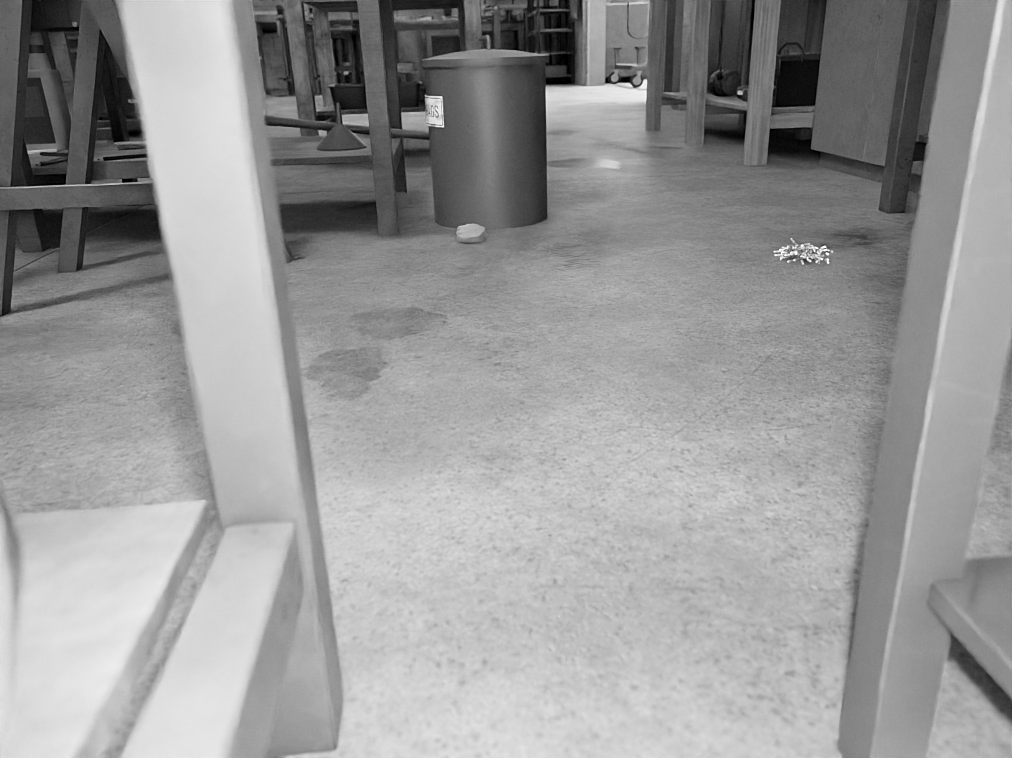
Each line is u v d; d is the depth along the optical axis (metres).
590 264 1.767
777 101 3.160
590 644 0.635
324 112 3.592
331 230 2.211
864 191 2.502
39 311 1.559
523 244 1.974
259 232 0.416
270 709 0.393
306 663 0.514
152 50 0.380
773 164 3.134
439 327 1.390
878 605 0.468
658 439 0.964
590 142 4.119
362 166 3.503
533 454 0.938
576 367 1.193
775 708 0.569
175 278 0.419
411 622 0.667
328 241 2.079
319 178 3.189
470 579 0.719
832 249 1.819
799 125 3.088
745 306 1.445
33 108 2.393
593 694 0.586
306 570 0.490
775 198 2.444
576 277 1.669
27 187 1.448
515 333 1.347
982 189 0.368
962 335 0.394
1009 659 0.389
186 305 0.425
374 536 0.788
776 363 1.182
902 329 0.425
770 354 1.217
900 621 0.455
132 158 2.172
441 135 2.116
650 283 1.608
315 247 2.017
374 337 1.351
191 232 0.412
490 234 2.096
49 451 0.988
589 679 0.600
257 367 0.441
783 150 3.531
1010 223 0.375
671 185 2.745
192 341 0.432
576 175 3.042
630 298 1.515
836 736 0.545
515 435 0.987
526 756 0.537
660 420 1.013
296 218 2.396
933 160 0.390
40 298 1.646
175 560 0.410
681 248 1.879
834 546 0.749
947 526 0.434
